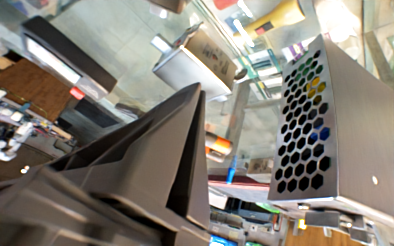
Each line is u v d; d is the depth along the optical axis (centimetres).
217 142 23.5
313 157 7.1
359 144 6.8
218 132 232.7
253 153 256.0
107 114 304.8
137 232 5.0
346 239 75.8
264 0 50.5
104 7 115.2
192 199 7.2
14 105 138.7
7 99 136.0
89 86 20.2
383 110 9.2
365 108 8.3
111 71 186.2
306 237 86.8
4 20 21.2
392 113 9.6
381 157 7.1
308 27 52.8
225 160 56.2
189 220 6.8
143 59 155.7
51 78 164.0
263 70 46.0
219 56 13.3
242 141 234.1
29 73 150.1
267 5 51.6
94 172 5.1
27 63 149.6
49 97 161.4
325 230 8.2
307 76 10.5
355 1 42.1
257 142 224.1
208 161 48.7
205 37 12.7
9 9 21.8
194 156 8.4
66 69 18.3
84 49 164.9
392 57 85.0
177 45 11.7
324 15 34.9
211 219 393.7
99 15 122.7
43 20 15.2
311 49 10.3
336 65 8.8
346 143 6.4
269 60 42.2
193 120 10.0
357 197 5.5
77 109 342.2
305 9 48.3
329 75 8.0
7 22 21.3
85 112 339.7
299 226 83.7
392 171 7.0
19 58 168.2
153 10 10.6
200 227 7.4
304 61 10.6
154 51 143.5
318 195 6.0
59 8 91.2
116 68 178.9
